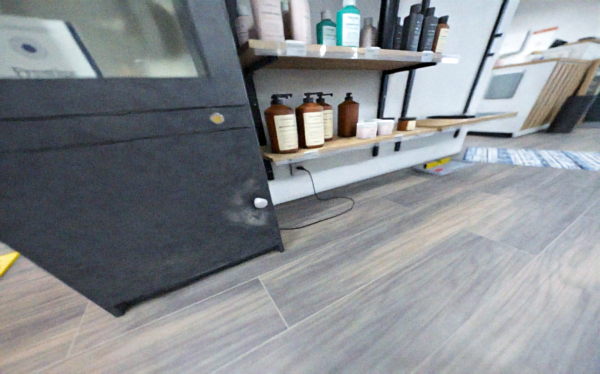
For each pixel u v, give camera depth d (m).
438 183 1.204
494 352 0.404
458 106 1.450
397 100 1.134
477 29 1.161
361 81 0.961
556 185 1.074
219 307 0.539
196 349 0.446
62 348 0.468
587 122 2.826
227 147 0.450
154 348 0.454
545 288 0.526
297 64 0.683
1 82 0.268
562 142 1.899
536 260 0.614
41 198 0.344
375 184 1.256
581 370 0.370
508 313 0.473
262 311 0.520
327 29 0.633
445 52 1.130
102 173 0.367
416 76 1.114
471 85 1.401
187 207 0.474
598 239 0.679
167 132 0.383
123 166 0.376
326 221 0.898
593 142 1.825
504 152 1.707
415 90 1.164
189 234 0.511
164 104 0.361
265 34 0.484
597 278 0.543
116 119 0.340
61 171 0.339
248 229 0.596
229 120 0.425
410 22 0.664
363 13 0.810
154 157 0.393
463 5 1.029
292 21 0.502
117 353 0.450
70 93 0.302
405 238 0.752
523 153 1.643
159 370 0.414
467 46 1.190
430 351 0.413
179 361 0.427
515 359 0.391
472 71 1.329
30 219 0.350
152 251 0.486
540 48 2.884
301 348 0.434
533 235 0.719
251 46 0.459
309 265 0.658
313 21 0.739
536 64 1.860
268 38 0.490
